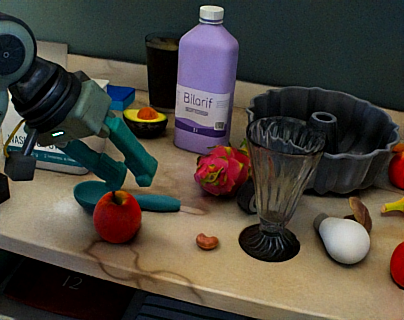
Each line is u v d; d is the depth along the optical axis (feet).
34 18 3.881
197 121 3.011
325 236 2.348
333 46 3.377
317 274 2.274
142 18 3.653
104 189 2.626
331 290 2.189
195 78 2.897
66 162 2.780
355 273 2.290
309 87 3.555
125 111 3.330
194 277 2.215
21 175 1.656
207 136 3.030
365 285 2.224
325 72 3.475
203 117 2.984
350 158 2.580
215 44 2.776
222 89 2.880
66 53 3.911
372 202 2.795
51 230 2.410
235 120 3.542
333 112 3.308
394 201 2.817
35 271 3.420
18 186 2.697
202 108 2.961
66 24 3.833
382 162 2.793
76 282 3.379
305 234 2.519
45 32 3.912
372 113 3.119
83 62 3.889
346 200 2.796
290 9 3.344
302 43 3.428
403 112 3.397
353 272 2.296
